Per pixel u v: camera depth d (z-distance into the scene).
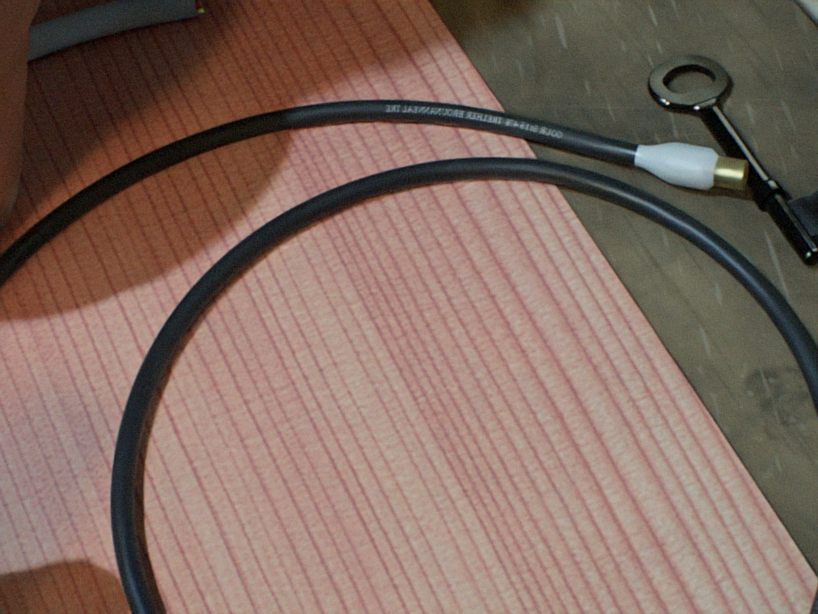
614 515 0.454
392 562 0.448
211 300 0.490
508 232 0.500
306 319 0.486
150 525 0.455
